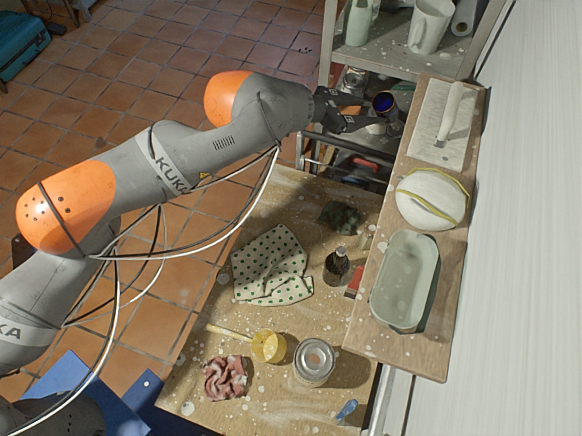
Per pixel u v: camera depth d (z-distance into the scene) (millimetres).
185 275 1981
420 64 1038
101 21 3091
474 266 571
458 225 661
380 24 1129
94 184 632
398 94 1471
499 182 578
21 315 630
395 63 1037
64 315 698
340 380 994
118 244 2061
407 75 1034
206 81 2744
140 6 3212
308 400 967
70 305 709
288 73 2813
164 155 671
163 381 1716
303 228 1224
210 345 1030
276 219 1239
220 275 1134
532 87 560
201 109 2598
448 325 571
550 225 384
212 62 2855
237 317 1071
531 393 323
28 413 764
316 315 1081
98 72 2768
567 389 280
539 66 557
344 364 1015
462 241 645
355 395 976
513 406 344
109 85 2701
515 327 389
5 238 2060
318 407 959
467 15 1068
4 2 2927
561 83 461
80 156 2364
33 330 643
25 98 2615
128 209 679
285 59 2895
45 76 2735
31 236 617
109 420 984
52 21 3080
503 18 901
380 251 631
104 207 642
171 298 1916
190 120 2544
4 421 643
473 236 622
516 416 334
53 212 603
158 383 1699
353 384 989
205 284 1960
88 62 2823
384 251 631
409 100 1456
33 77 2727
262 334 1016
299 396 971
